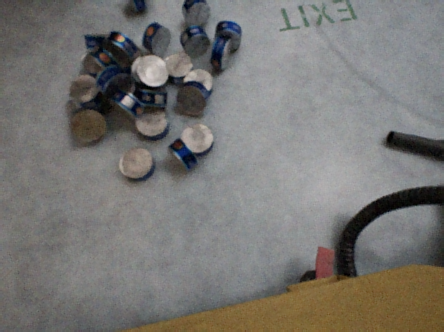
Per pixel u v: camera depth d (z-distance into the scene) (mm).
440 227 665
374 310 250
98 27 856
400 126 752
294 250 646
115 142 732
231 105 770
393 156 724
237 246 649
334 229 662
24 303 607
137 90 698
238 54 826
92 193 688
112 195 686
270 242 652
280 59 821
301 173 707
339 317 251
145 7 857
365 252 646
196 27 755
